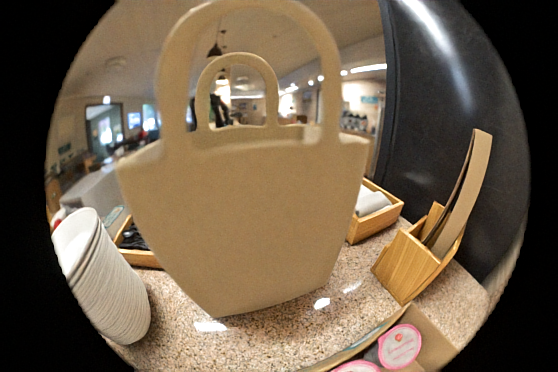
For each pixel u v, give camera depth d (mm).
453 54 131
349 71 2797
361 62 2088
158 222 75
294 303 190
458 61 128
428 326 58
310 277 180
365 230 301
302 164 104
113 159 1472
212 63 152
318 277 192
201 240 94
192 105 1463
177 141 66
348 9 1031
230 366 76
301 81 4589
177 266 92
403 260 168
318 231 141
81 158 1093
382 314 146
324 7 1099
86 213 67
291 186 107
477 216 160
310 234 138
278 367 86
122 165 52
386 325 86
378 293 187
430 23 135
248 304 156
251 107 10502
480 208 153
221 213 93
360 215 312
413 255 151
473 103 139
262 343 122
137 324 51
